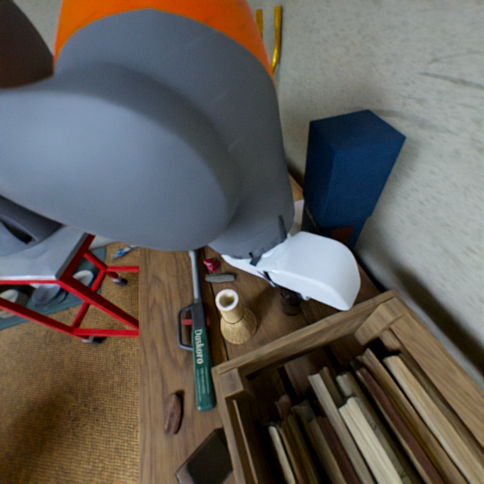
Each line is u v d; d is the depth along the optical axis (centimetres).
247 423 29.4
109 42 8.7
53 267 58.7
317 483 22.3
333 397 25.2
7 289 149.4
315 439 24.2
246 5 11.5
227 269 46.2
